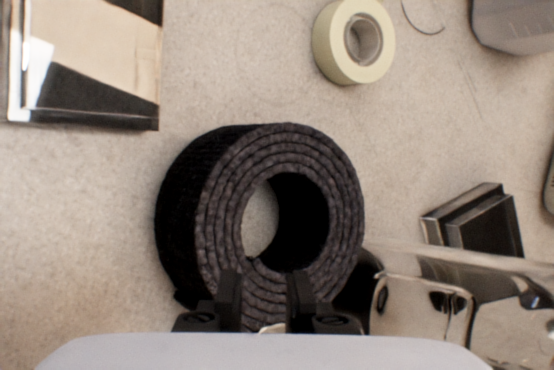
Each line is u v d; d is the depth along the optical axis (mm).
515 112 528
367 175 442
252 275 335
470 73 495
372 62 419
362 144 439
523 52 505
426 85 470
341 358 129
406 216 465
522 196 538
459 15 485
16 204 317
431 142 475
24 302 322
